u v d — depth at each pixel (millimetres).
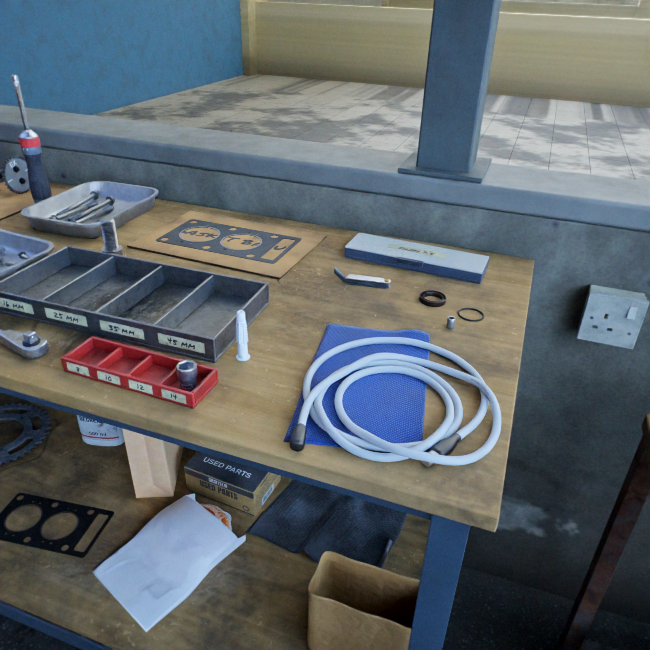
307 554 1071
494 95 7228
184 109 5909
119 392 603
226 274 849
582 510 1167
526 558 1282
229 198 1106
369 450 538
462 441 553
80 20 5161
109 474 1228
